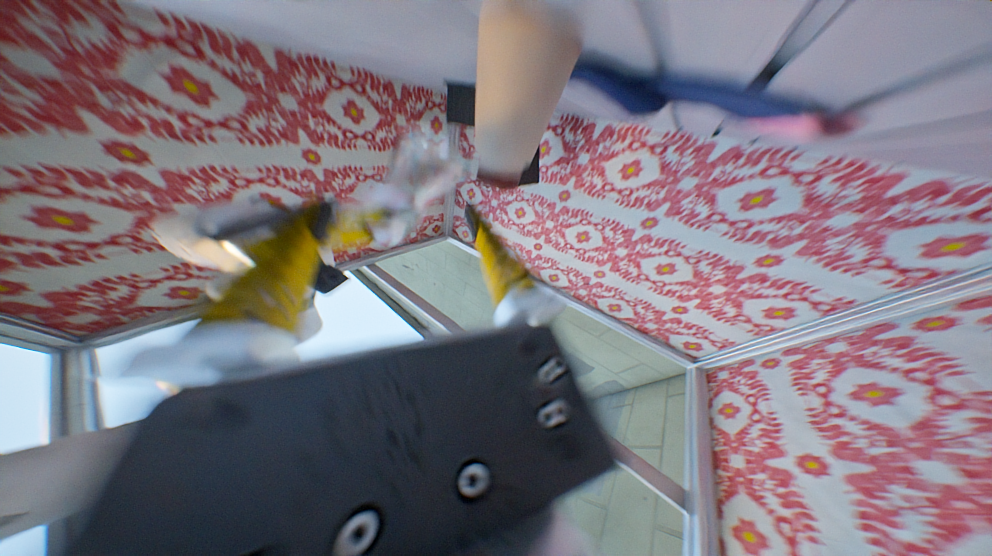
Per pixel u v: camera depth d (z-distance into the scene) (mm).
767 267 410
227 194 406
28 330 330
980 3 54
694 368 573
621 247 553
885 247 321
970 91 90
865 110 131
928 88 94
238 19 230
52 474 128
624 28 97
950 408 242
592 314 706
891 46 74
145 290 410
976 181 259
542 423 53
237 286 71
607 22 95
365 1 128
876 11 62
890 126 148
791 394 376
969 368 251
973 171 227
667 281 532
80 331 385
